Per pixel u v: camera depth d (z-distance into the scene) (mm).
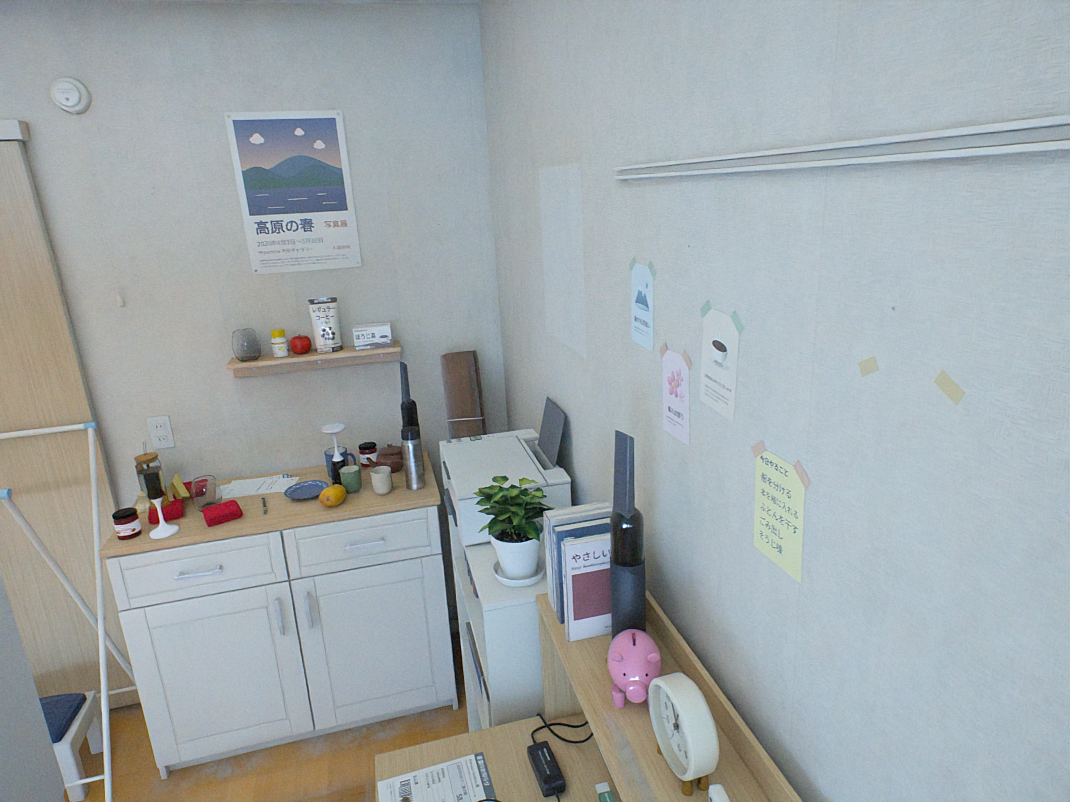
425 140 2374
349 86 2273
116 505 2420
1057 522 514
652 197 1133
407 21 2264
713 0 884
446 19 2291
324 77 2248
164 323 2327
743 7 822
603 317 1445
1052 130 479
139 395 2368
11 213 2100
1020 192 510
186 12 2112
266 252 2341
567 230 1621
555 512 1313
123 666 2386
